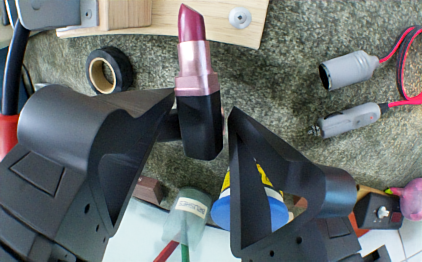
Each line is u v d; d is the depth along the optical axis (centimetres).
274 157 5.3
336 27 8.8
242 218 6.1
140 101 5.3
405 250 10.0
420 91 7.2
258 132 6.6
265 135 6.5
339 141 14.0
